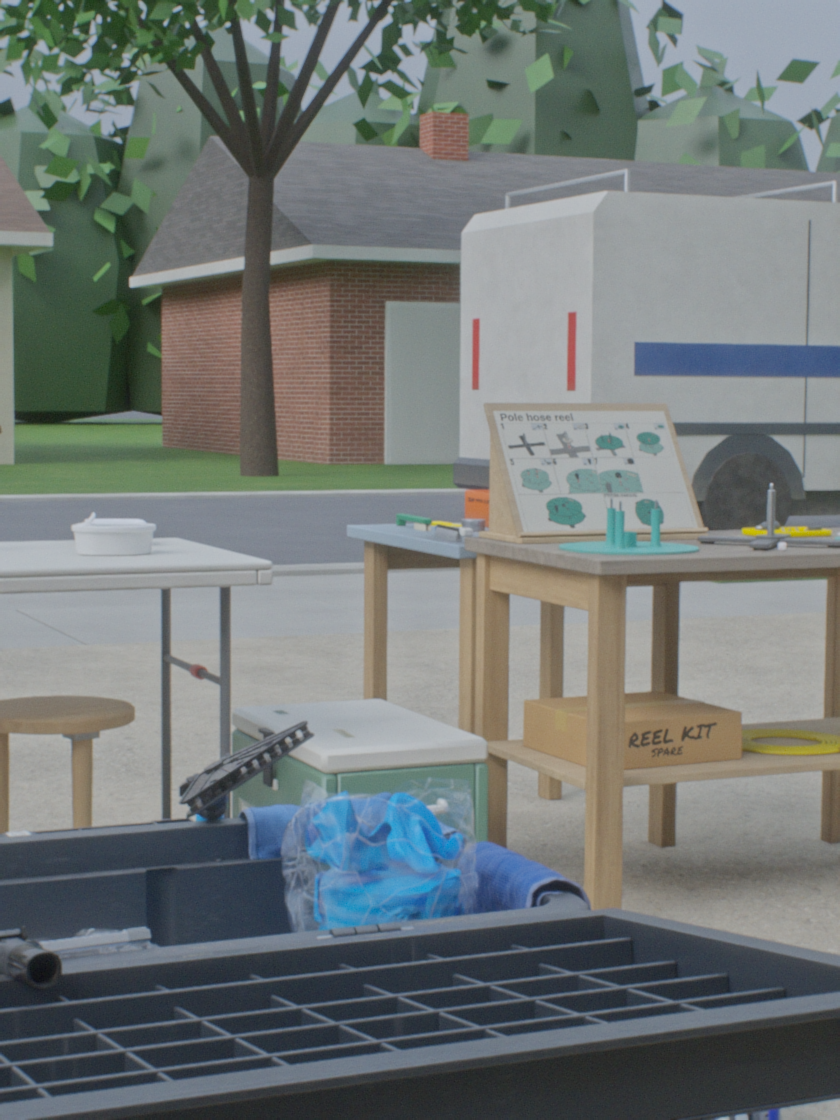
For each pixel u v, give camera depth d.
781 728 4.541
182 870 2.411
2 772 3.867
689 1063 1.410
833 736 4.397
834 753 4.232
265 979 1.788
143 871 2.393
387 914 2.053
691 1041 1.412
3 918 2.328
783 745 4.323
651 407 4.464
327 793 3.799
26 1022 1.701
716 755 4.125
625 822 4.940
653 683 4.681
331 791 3.802
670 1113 1.402
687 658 7.971
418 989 1.843
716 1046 1.420
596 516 4.268
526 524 4.194
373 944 1.891
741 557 3.915
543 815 5.014
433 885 2.087
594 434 4.371
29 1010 1.702
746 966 1.748
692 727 4.093
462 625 4.469
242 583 3.693
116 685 7.139
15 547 3.981
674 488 4.378
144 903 2.394
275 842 2.456
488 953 1.937
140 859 2.402
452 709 6.660
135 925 2.391
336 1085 1.292
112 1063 1.554
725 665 7.776
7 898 2.328
